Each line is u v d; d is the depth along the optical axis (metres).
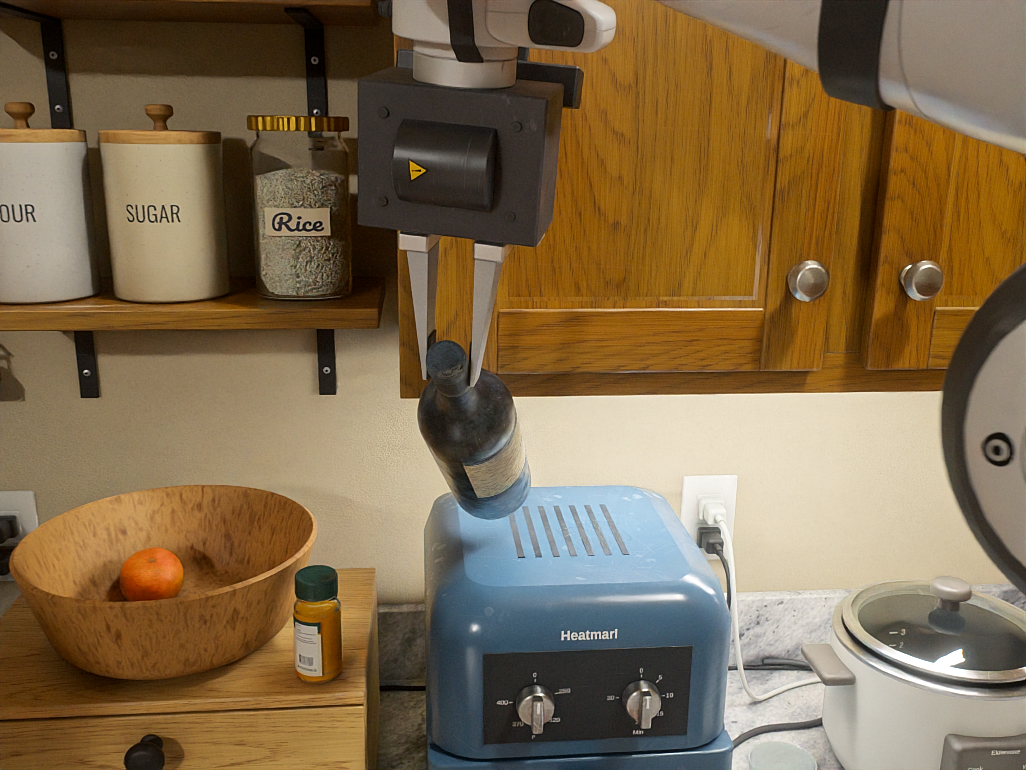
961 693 0.944
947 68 0.278
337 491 1.190
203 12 0.934
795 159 0.808
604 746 0.839
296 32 1.049
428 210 0.602
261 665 0.925
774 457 1.236
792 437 1.231
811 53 0.319
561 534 0.934
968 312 0.859
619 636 0.815
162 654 0.851
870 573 1.293
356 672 0.916
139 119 1.056
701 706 0.841
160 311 0.914
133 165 0.904
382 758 1.095
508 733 0.825
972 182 0.835
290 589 0.922
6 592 1.183
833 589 1.290
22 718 0.858
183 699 0.870
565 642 0.810
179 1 0.847
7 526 1.132
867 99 0.319
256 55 1.051
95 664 0.859
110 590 1.021
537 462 1.206
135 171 0.905
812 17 0.305
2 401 1.122
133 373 1.128
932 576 1.304
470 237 0.604
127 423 1.143
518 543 0.912
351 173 1.093
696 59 0.785
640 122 0.794
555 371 0.836
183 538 1.072
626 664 0.819
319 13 0.927
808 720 1.176
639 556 0.889
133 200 0.912
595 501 1.016
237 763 0.889
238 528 1.072
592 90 0.784
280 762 0.893
